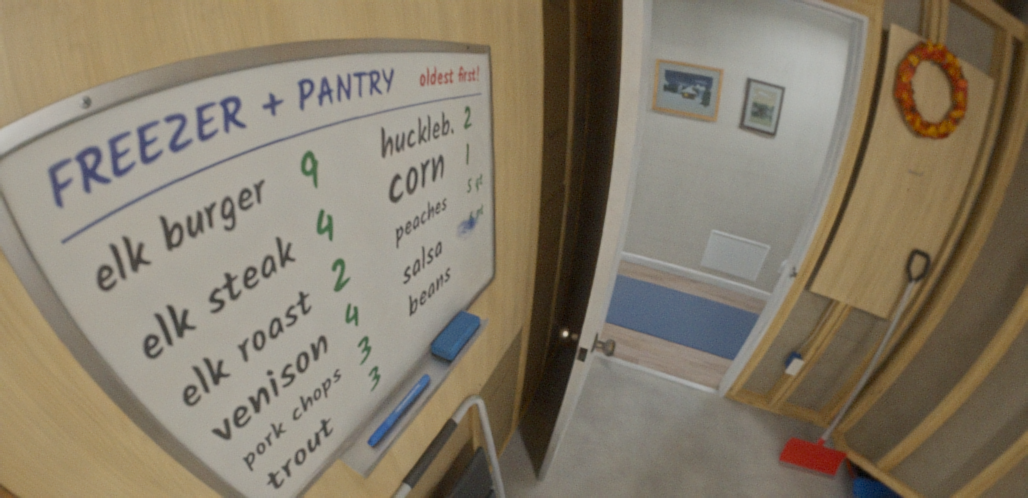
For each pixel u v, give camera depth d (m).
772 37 1.243
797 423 1.287
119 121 0.128
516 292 0.908
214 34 0.161
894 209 0.606
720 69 1.591
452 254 0.523
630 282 2.588
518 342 1.182
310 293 0.304
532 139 0.722
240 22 0.172
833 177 0.762
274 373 0.287
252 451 0.278
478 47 0.415
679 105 1.918
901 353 0.733
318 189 0.279
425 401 0.463
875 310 0.804
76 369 0.138
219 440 0.243
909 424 0.594
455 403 0.738
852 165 0.689
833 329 1.001
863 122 0.582
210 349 0.225
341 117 0.275
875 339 0.891
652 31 1.732
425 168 0.404
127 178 0.144
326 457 0.381
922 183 0.468
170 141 0.160
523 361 1.299
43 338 0.117
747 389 1.538
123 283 0.157
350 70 0.263
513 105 0.591
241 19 0.171
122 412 0.170
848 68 0.548
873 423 0.856
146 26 0.121
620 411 1.651
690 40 1.615
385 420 0.430
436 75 0.366
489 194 0.581
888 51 0.370
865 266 0.787
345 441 0.403
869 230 0.724
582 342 0.844
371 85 0.290
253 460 0.281
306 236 0.283
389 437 0.421
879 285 0.759
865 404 0.938
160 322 0.185
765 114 1.554
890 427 0.719
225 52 0.165
